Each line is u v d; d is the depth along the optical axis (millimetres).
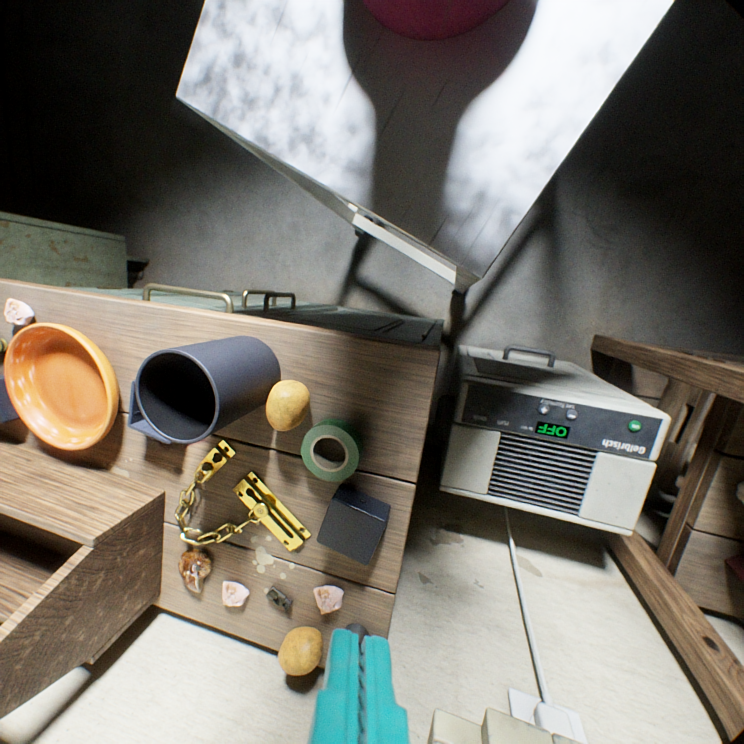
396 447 355
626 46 273
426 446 1183
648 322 977
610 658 530
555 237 990
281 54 335
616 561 739
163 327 395
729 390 518
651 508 967
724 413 575
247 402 312
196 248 1274
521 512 869
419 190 329
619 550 710
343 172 343
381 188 337
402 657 489
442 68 305
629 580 691
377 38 313
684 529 615
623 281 972
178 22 1128
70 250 1057
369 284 1147
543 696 441
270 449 395
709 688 466
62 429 451
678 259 932
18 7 1251
